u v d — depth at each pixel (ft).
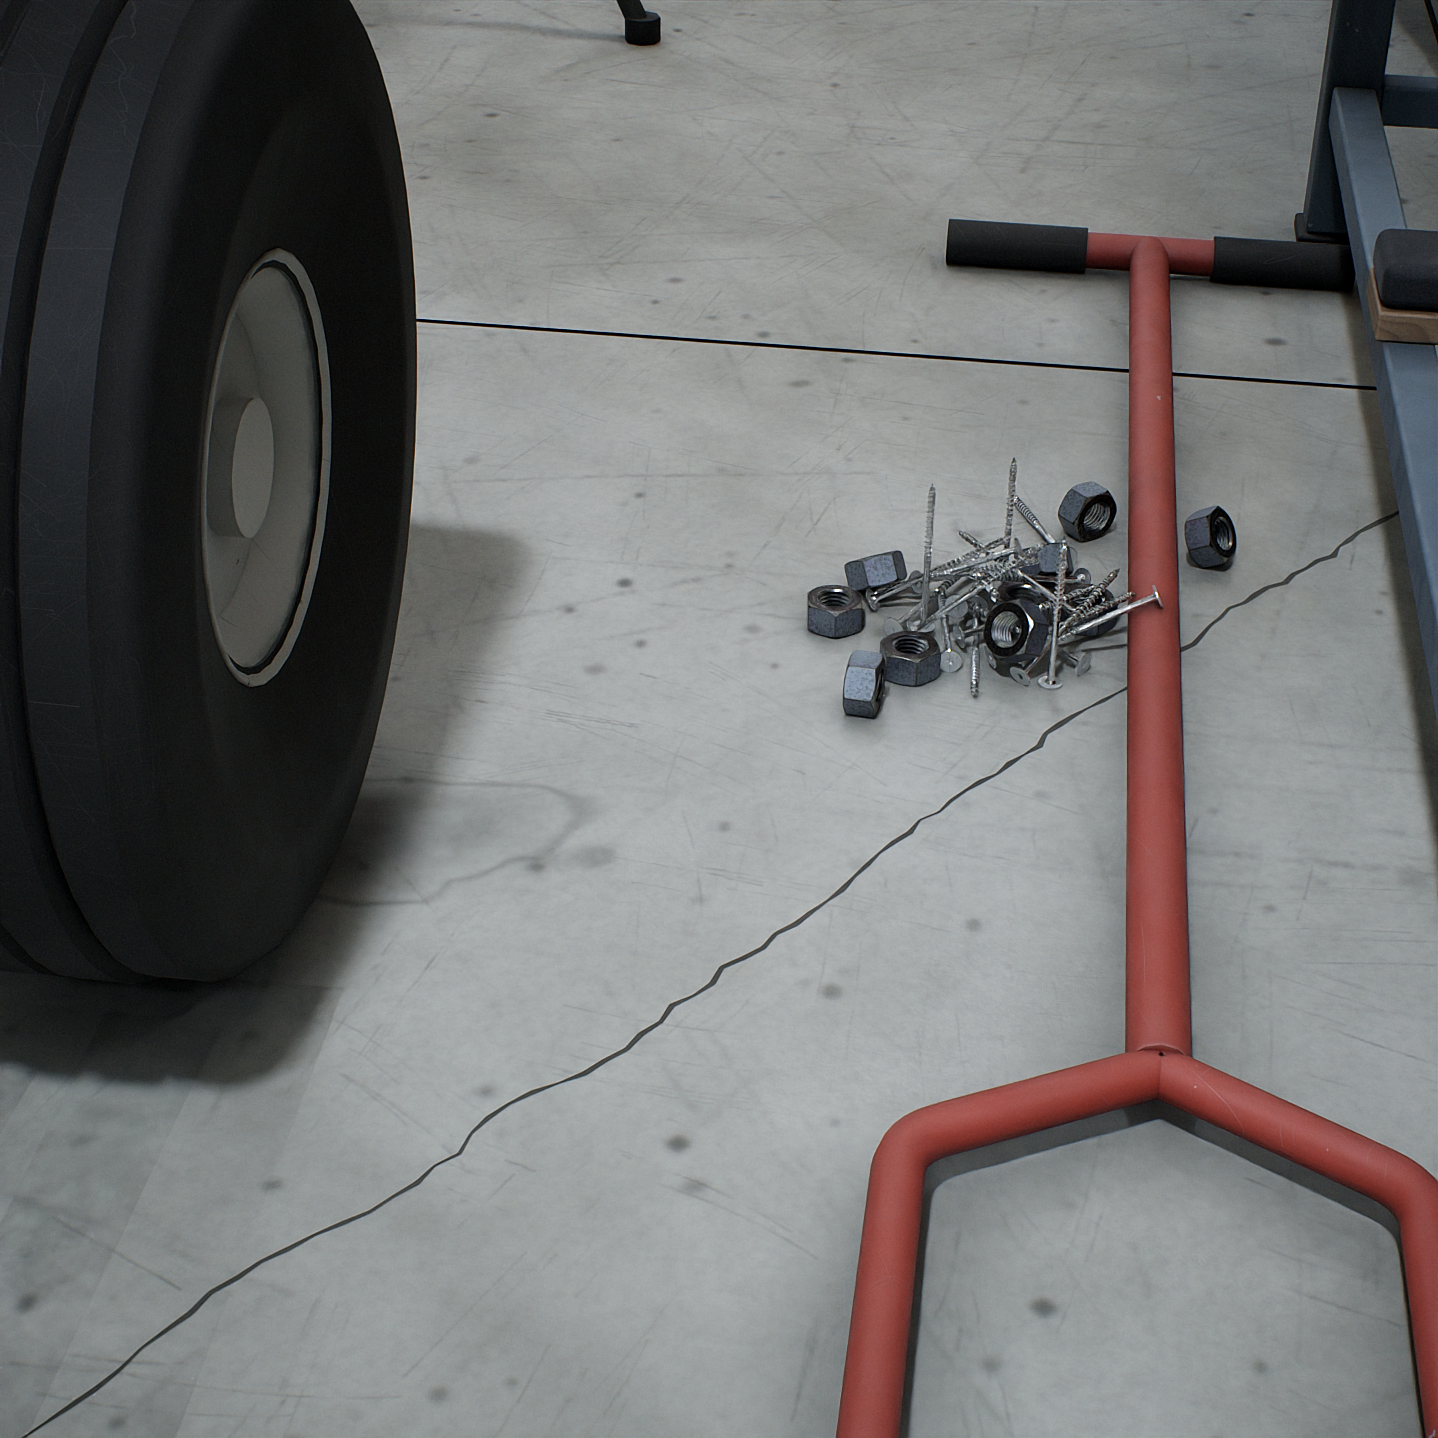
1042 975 3.883
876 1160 3.381
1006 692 4.561
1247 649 4.704
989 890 4.062
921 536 5.041
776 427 5.433
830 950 3.923
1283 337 5.879
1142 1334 3.268
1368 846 4.186
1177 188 6.657
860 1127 3.586
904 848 4.153
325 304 3.826
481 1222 3.412
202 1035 3.723
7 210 2.959
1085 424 5.477
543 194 6.526
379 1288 3.307
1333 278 6.065
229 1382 3.168
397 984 3.831
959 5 7.929
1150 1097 3.555
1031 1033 3.767
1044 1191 3.486
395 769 4.314
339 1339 3.232
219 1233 3.385
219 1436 3.096
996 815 4.237
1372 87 6.101
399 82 7.220
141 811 3.121
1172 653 4.485
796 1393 3.173
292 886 3.719
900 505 5.149
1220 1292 3.333
